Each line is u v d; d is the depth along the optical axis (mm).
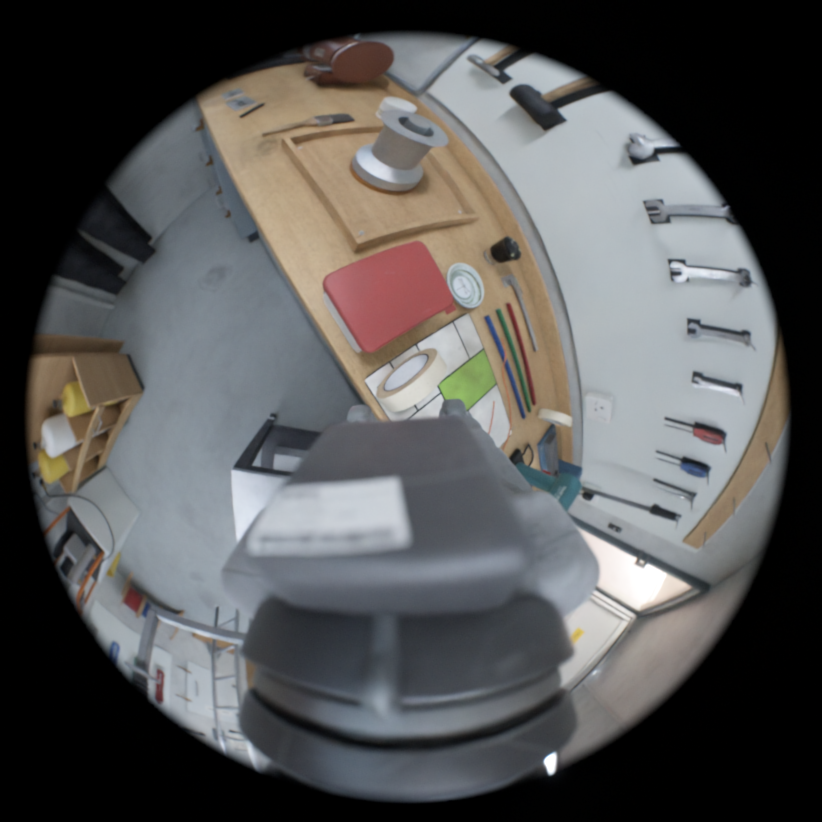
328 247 260
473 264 384
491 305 426
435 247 338
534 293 472
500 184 301
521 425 558
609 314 324
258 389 973
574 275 341
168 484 740
